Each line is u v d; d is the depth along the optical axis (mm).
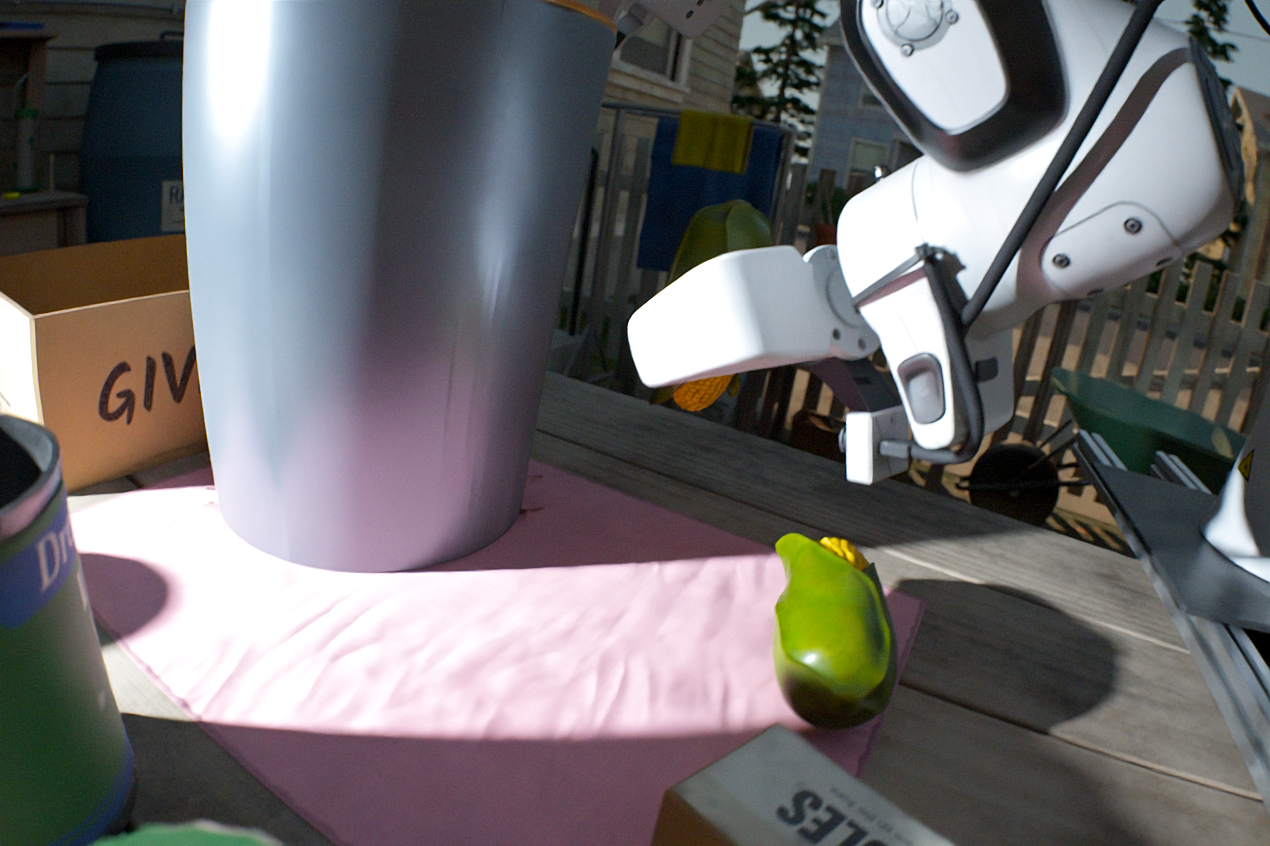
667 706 335
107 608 313
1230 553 490
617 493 540
